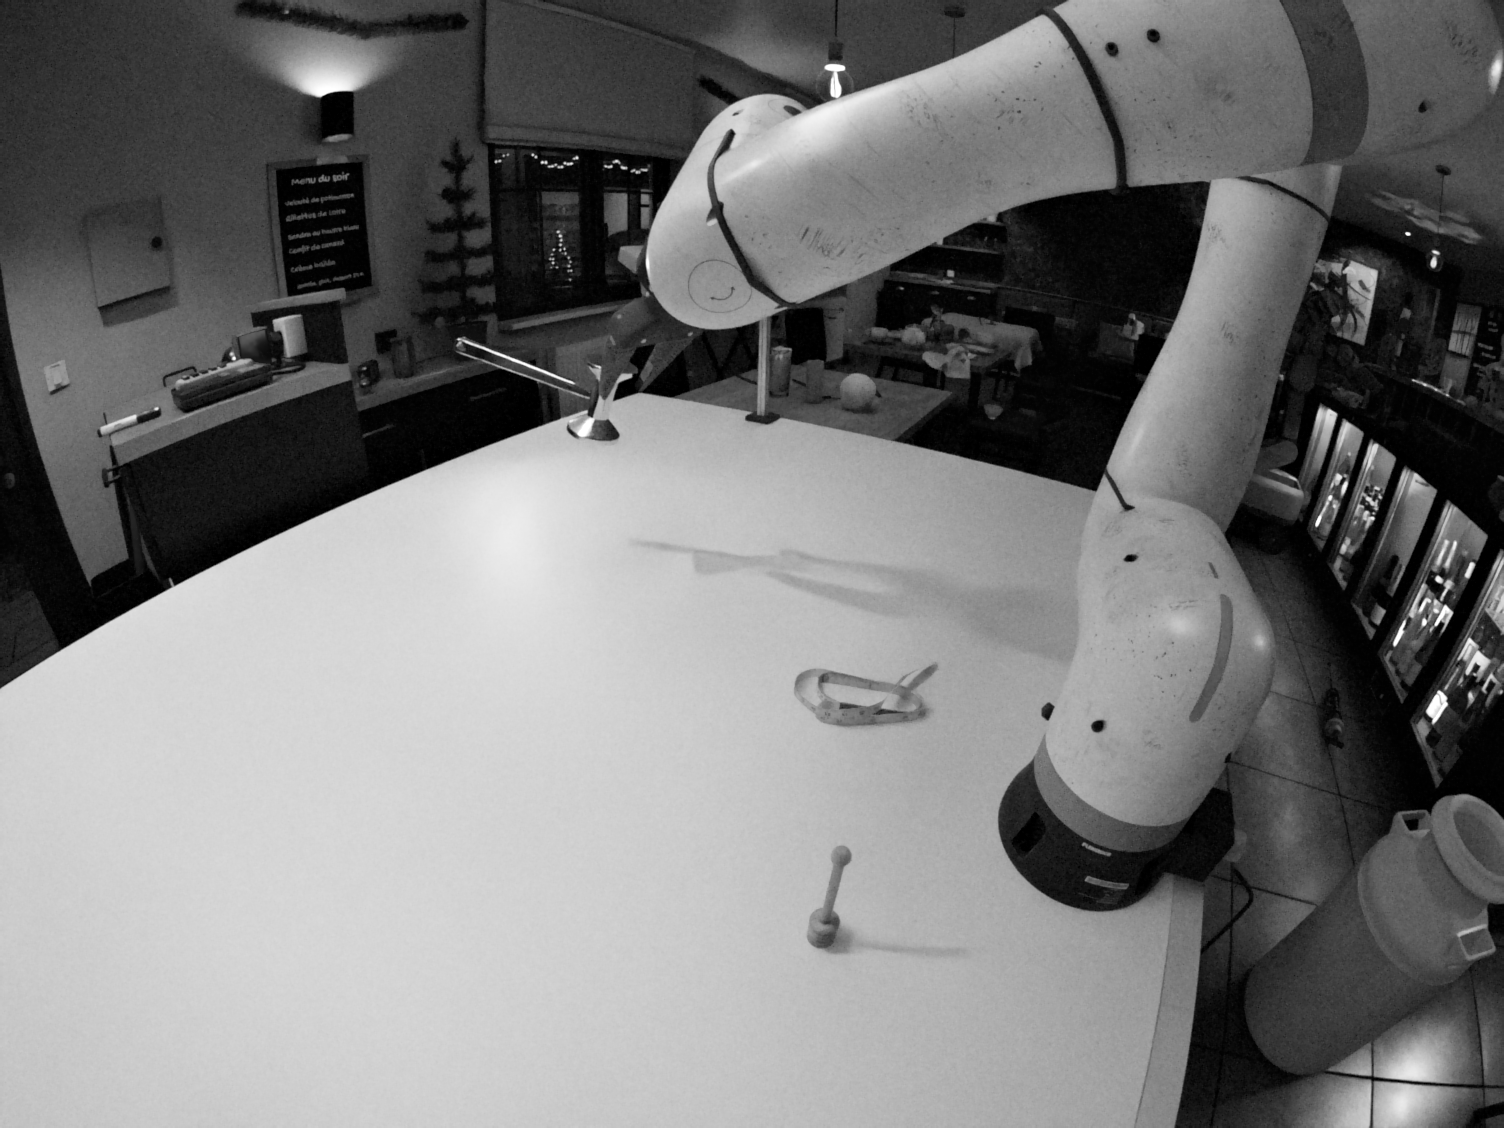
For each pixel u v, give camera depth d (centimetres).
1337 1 10.6
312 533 86.1
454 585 74.0
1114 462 45.7
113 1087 15.2
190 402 71.3
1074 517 97.1
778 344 457.2
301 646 60.6
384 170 179.3
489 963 32.9
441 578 75.4
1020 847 41.5
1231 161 19.3
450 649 62.5
